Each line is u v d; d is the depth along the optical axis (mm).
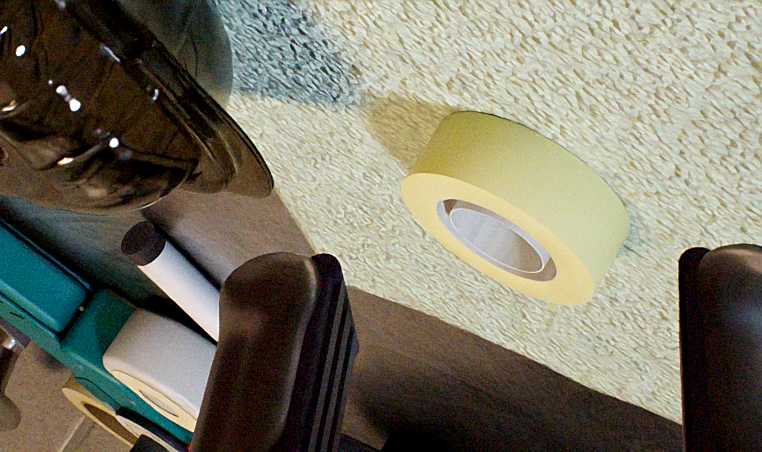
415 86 405
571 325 485
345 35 403
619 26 322
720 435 154
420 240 500
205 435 167
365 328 625
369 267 551
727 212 363
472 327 541
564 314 481
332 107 448
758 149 330
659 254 405
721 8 294
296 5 404
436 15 365
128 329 799
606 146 371
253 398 168
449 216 418
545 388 558
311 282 178
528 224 384
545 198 381
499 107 387
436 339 583
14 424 1226
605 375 505
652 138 354
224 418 168
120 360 787
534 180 382
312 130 473
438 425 690
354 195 499
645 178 373
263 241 604
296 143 489
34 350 1347
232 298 179
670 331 444
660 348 460
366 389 709
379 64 406
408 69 398
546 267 413
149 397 814
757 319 163
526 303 491
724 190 355
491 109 390
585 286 397
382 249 528
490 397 607
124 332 800
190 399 776
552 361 522
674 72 324
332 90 438
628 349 476
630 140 361
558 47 344
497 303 506
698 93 326
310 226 550
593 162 382
